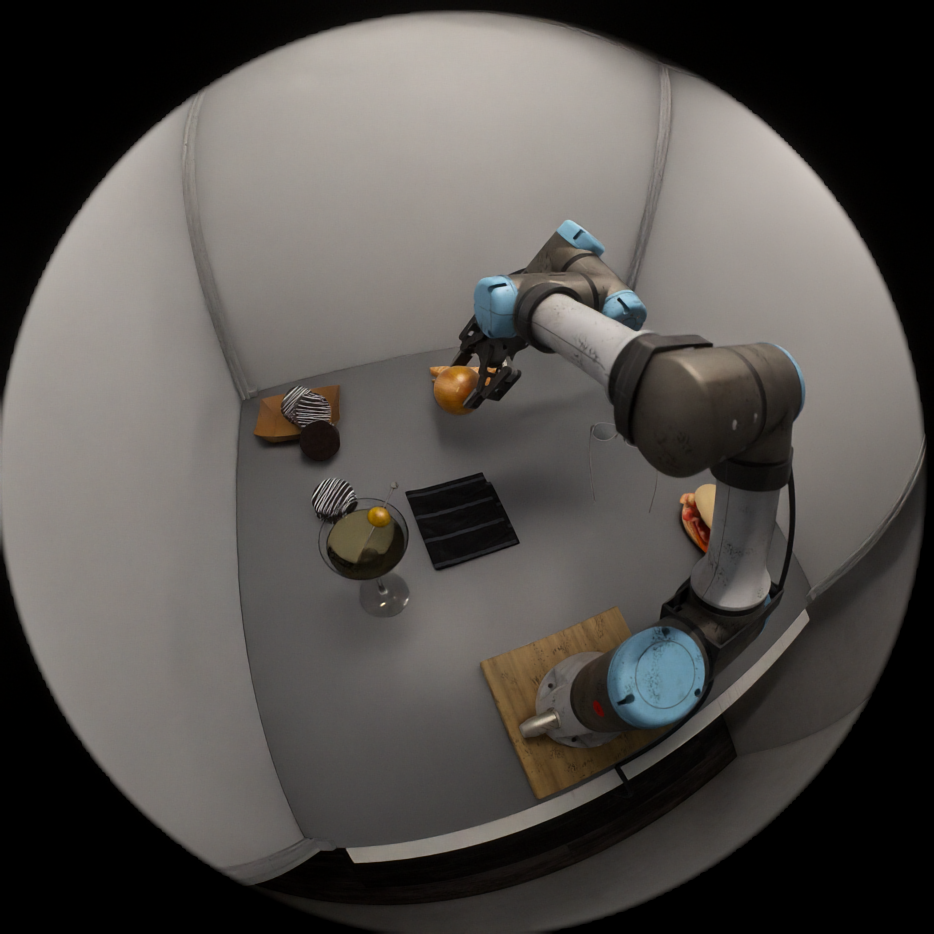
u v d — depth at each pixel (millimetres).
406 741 389
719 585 279
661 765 850
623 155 548
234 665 381
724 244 531
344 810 317
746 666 431
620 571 542
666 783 800
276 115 323
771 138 185
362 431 690
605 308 356
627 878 375
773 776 434
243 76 178
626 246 757
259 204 457
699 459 185
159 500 320
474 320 555
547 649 455
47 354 117
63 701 56
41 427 121
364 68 295
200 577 376
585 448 689
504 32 240
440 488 618
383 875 600
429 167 513
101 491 210
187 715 228
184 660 271
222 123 277
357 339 759
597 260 374
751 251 474
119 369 254
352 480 623
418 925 296
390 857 276
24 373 81
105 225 151
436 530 569
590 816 761
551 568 544
